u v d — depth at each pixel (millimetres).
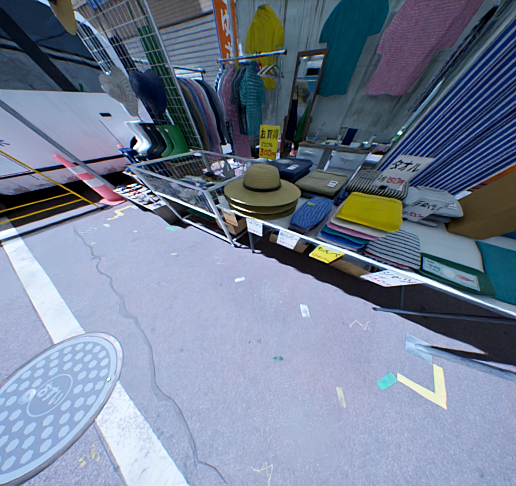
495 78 740
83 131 1652
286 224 558
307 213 528
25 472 504
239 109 1702
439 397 641
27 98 1314
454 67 2399
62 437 557
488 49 691
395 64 1147
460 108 864
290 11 1244
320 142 1701
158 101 888
